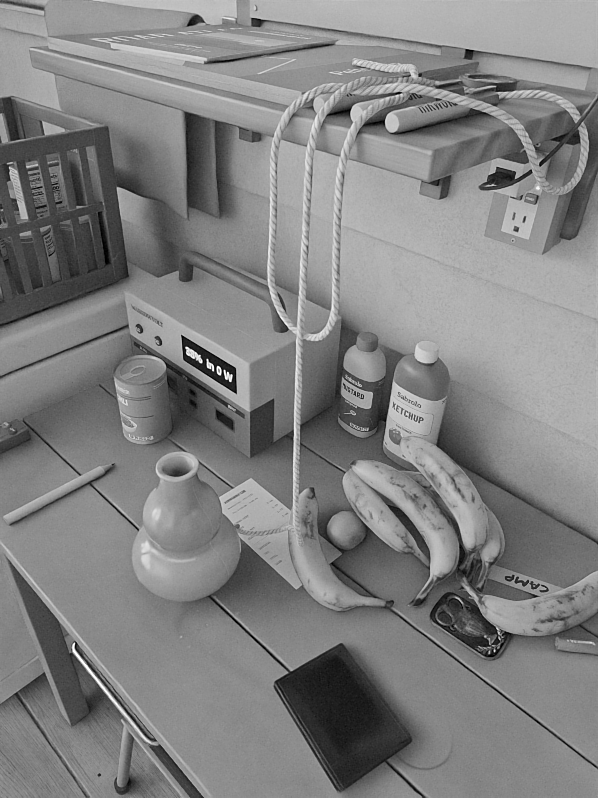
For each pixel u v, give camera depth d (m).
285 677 0.629
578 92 0.598
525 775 0.573
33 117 1.082
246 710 0.612
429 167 0.412
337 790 0.555
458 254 0.807
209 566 0.668
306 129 0.471
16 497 0.830
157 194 1.092
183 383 0.951
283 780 0.562
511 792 0.561
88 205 0.999
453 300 0.850
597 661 0.668
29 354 0.991
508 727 0.608
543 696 0.635
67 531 0.786
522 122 0.482
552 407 0.805
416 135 0.435
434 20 0.685
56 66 0.676
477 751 0.588
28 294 0.984
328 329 0.525
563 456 0.832
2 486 0.845
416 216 0.830
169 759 1.032
